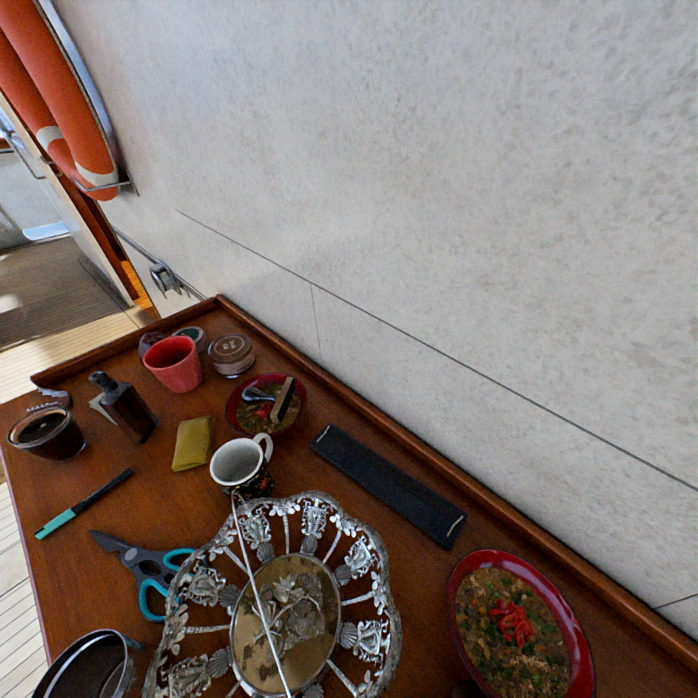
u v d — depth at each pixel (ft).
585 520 1.425
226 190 2.130
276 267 2.226
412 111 1.035
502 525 1.751
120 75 2.351
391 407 2.098
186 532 1.773
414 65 0.966
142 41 1.930
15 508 1.914
